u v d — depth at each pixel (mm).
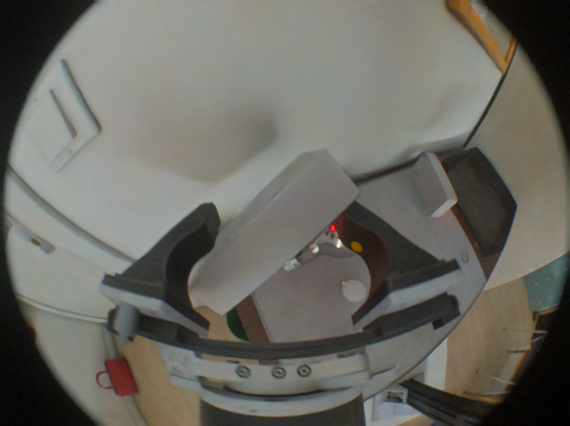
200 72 97
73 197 100
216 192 218
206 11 56
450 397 128
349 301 212
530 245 185
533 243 171
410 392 243
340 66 130
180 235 83
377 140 251
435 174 246
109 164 111
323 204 89
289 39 97
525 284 621
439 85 171
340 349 50
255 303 214
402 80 157
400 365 154
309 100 157
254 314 207
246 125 158
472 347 569
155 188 166
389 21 85
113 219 162
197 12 54
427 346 161
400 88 168
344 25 91
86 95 51
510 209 249
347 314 203
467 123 305
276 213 86
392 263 67
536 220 159
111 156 107
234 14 66
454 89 181
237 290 95
